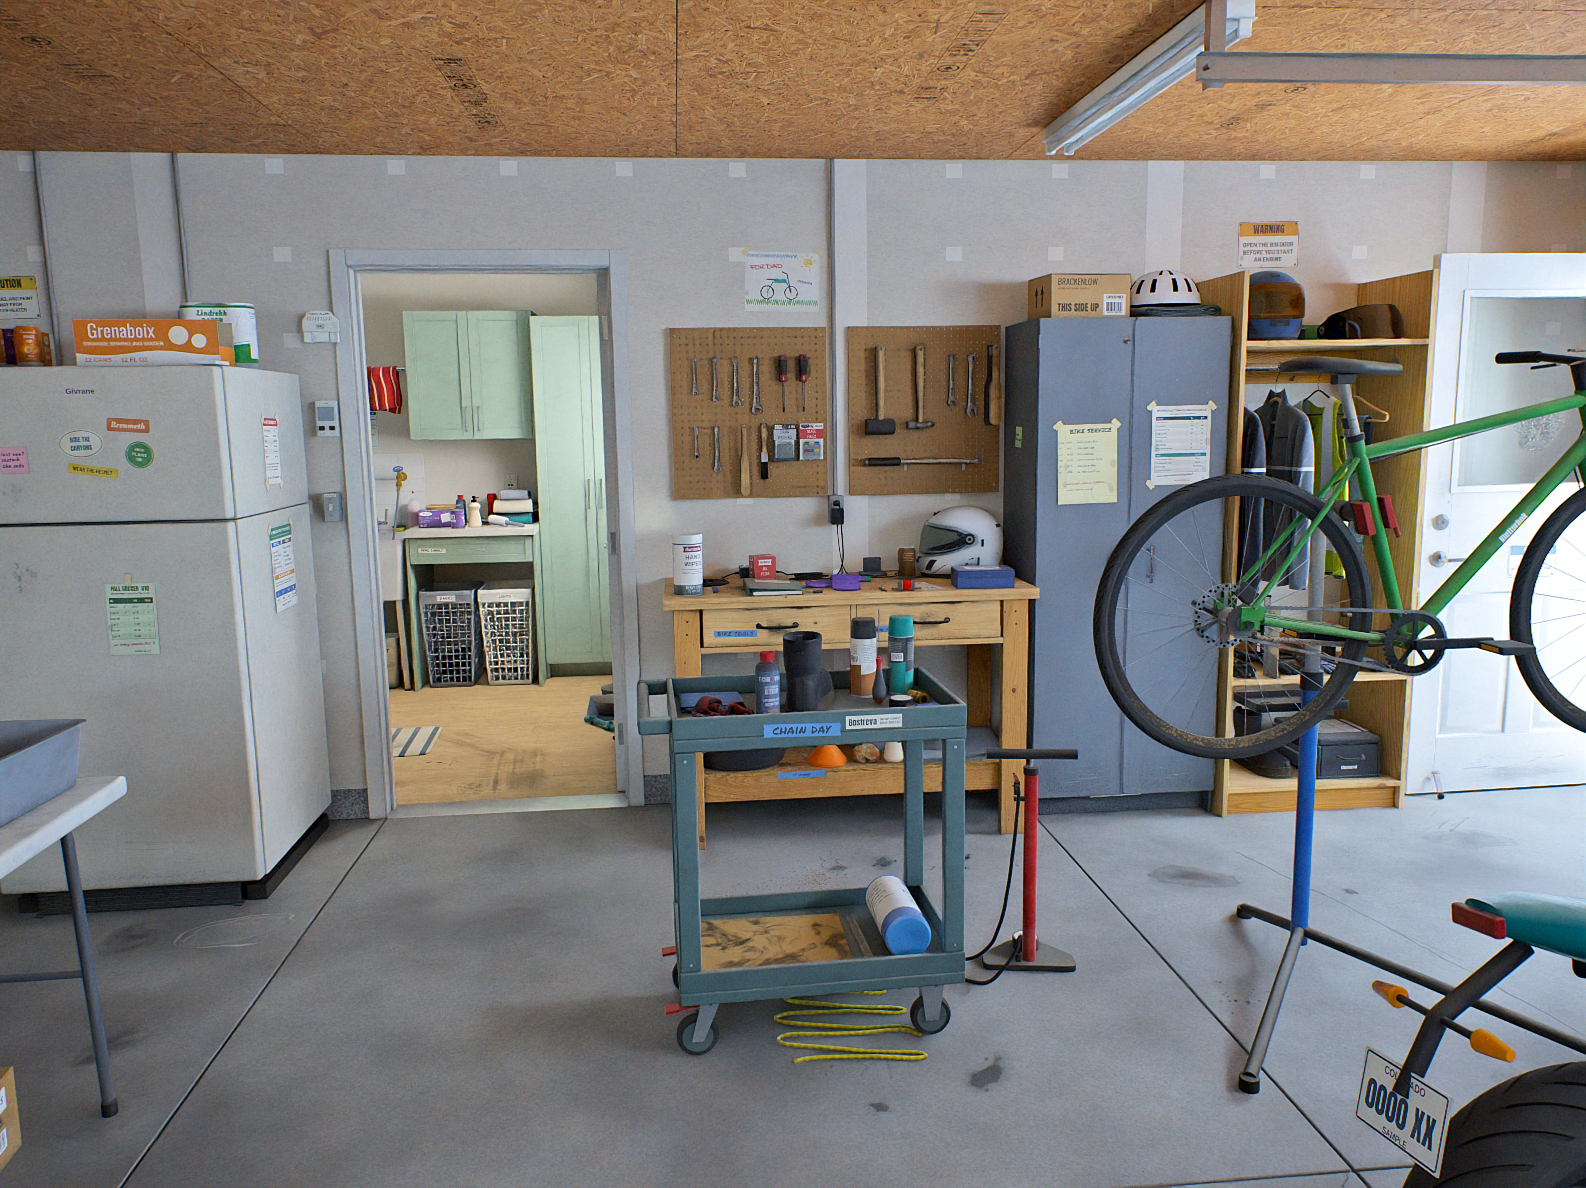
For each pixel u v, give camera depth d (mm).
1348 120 3843
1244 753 2809
